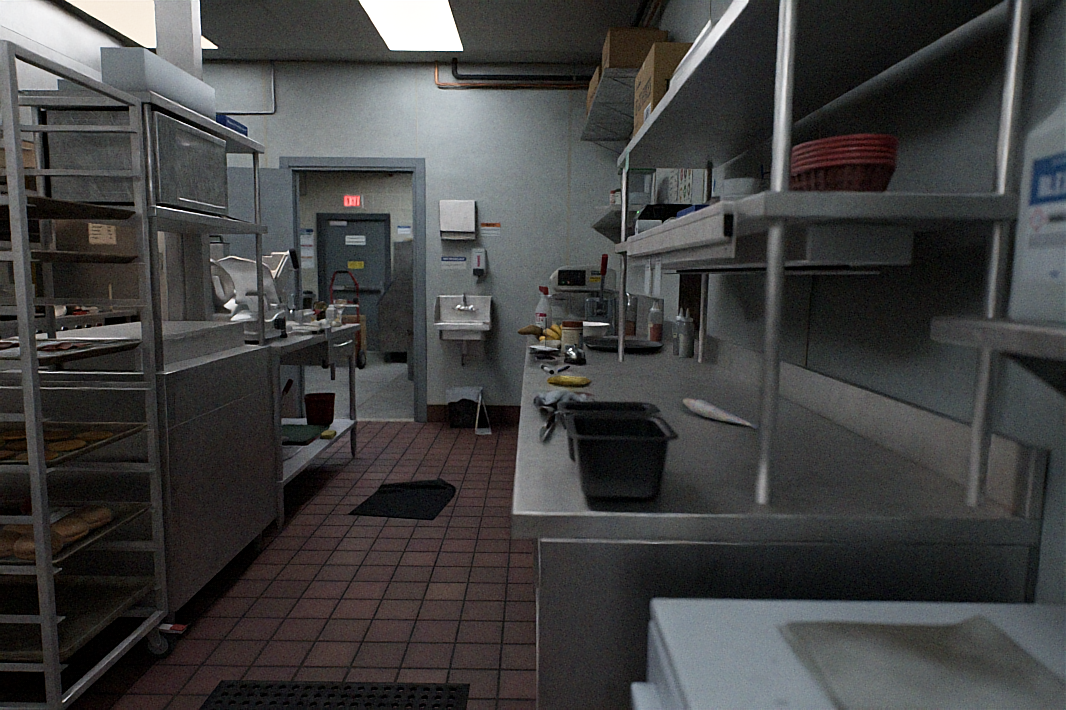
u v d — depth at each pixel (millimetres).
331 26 4825
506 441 5306
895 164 1062
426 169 5708
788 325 1977
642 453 1019
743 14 1093
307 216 10886
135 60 2174
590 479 1030
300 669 2238
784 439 1447
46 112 2181
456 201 5628
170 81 2331
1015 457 1009
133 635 2127
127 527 2298
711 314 2828
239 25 4825
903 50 1257
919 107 1317
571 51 5305
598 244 5769
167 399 2253
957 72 1200
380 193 10834
